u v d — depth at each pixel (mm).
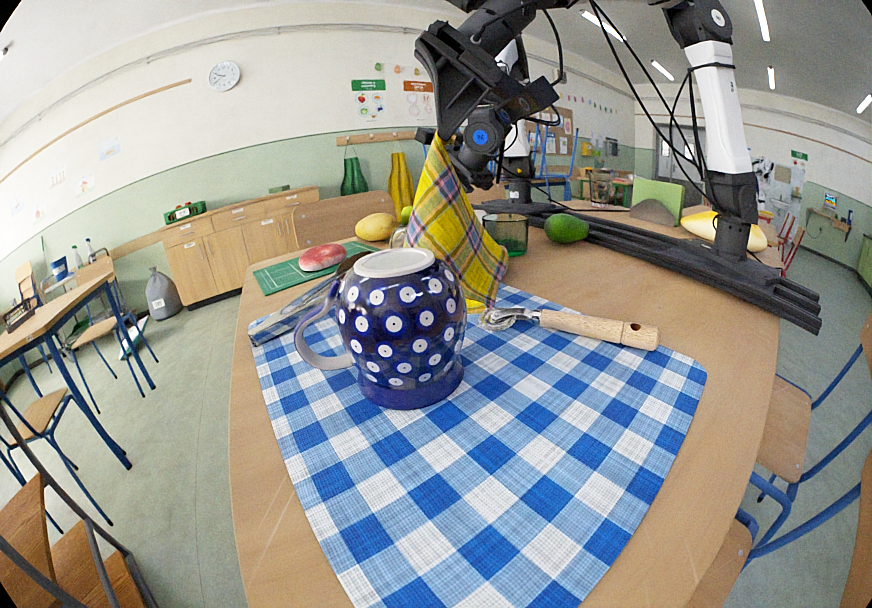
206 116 2103
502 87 286
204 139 2189
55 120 923
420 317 175
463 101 294
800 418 353
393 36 2742
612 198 6195
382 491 148
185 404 1231
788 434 339
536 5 249
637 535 106
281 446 176
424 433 186
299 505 139
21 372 1189
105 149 1536
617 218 781
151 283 2125
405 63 2967
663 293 337
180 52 1616
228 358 1626
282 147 2679
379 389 206
